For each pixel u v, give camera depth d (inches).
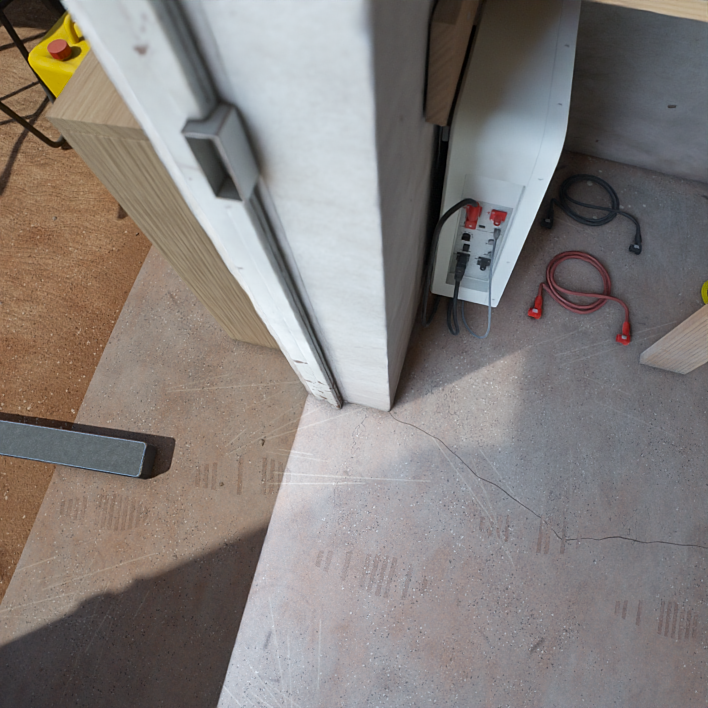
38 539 44.65
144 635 41.86
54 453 44.84
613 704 39.44
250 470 46.69
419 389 49.01
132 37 11.59
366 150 14.53
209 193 18.03
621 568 43.13
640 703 39.39
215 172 15.94
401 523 44.96
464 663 40.91
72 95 22.16
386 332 28.61
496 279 42.26
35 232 56.29
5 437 45.41
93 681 40.58
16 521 45.24
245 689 40.37
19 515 45.42
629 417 47.70
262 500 45.76
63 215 56.97
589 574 43.07
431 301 52.01
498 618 42.08
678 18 40.22
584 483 45.75
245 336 48.79
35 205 57.69
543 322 51.07
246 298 38.88
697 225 55.00
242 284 26.87
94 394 49.36
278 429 47.93
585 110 52.30
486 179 32.31
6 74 65.65
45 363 50.60
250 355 50.46
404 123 18.13
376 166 15.17
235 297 39.25
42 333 51.78
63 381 49.90
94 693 40.26
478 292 45.28
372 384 39.99
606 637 41.25
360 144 14.34
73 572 43.66
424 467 46.56
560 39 29.10
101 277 53.94
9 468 46.93
